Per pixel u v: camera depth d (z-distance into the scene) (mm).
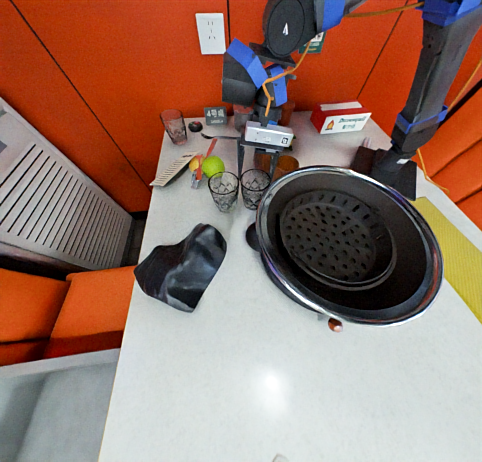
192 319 326
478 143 720
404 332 317
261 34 544
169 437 247
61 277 658
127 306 595
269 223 342
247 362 292
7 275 485
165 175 503
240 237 418
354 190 396
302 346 305
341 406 265
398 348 304
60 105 635
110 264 991
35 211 642
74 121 687
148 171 949
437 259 281
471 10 223
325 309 238
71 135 732
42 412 457
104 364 508
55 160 736
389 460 238
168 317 327
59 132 715
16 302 492
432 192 500
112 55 541
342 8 215
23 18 460
